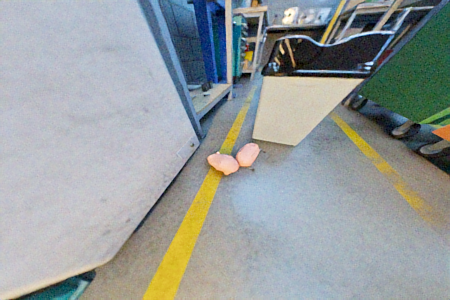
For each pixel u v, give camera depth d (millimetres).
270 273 268
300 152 583
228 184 451
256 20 1800
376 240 310
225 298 242
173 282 260
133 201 284
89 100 171
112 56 184
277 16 3092
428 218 347
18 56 115
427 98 527
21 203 136
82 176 182
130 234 299
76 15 143
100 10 161
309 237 318
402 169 488
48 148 145
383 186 430
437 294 240
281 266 276
